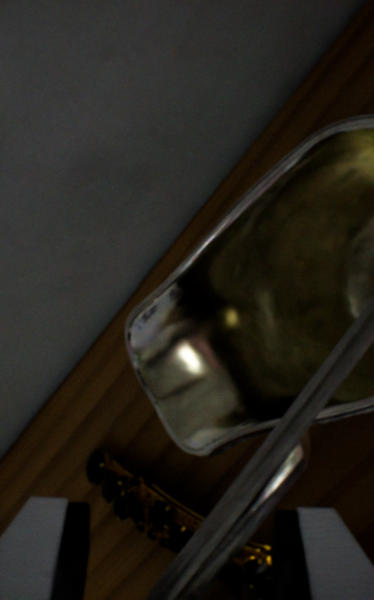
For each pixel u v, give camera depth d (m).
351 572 0.089
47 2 0.262
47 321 0.381
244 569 0.347
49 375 0.413
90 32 0.281
